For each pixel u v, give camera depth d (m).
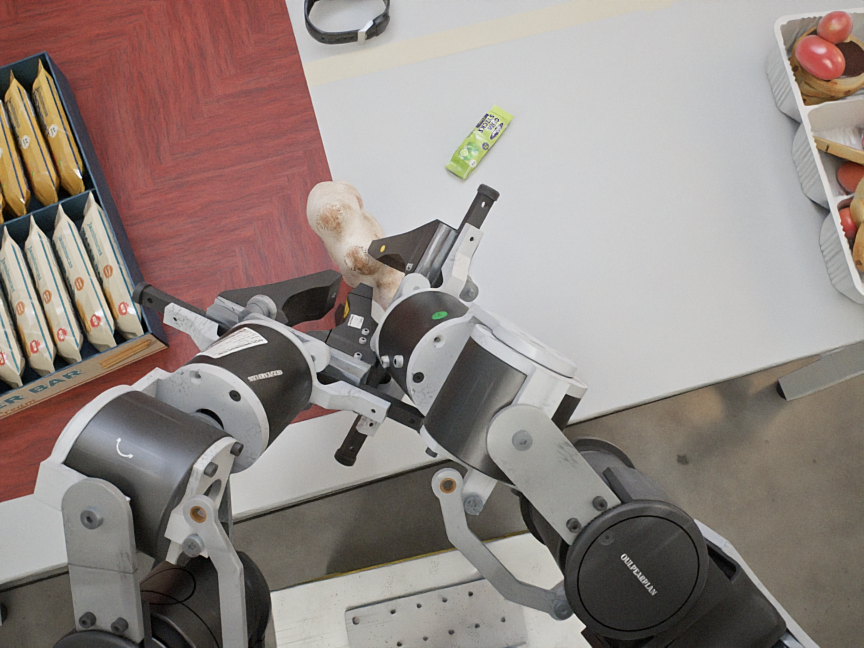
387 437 0.556
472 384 0.303
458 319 0.352
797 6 0.679
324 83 0.646
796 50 0.601
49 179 0.573
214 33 0.658
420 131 0.634
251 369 0.336
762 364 0.578
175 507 0.279
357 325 0.420
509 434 0.289
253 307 0.386
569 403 0.304
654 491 0.314
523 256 0.601
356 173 0.621
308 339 0.374
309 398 0.377
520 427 0.289
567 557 0.312
